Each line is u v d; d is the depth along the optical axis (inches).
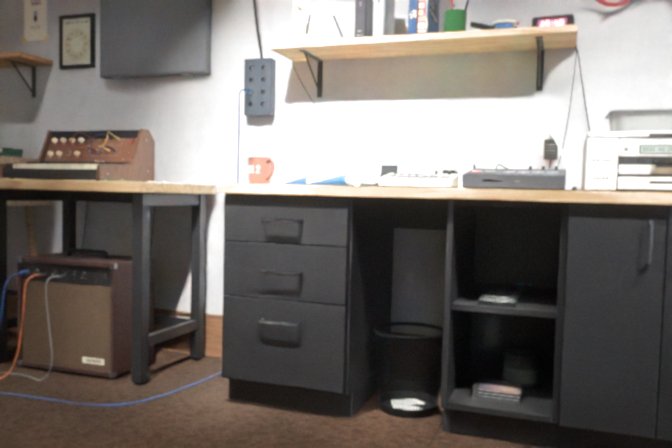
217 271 110.52
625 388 68.72
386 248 95.17
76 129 119.36
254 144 107.01
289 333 81.92
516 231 92.49
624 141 69.99
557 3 90.00
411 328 99.29
